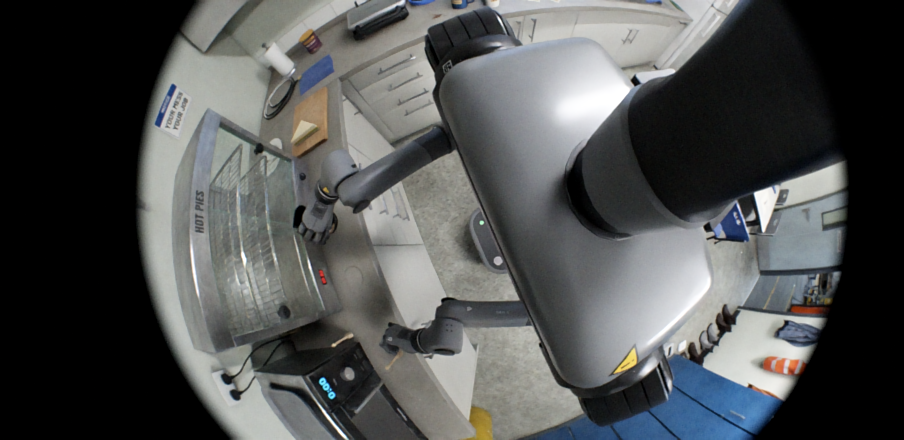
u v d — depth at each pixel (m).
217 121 0.217
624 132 0.066
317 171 0.658
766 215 0.795
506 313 0.434
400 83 1.044
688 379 0.839
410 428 0.430
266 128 0.709
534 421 1.194
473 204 1.556
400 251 0.942
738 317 1.161
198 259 0.127
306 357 0.406
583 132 0.133
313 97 0.703
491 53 0.151
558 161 0.129
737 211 0.759
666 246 0.118
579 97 0.138
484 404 1.245
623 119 0.067
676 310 0.109
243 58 0.508
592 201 0.101
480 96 0.138
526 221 0.124
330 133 0.687
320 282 0.512
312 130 0.645
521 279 0.131
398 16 0.769
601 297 0.113
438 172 1.601
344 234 0.615
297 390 0.248
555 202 0.124
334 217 0.594
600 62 0.146
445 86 0.151
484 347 1.358
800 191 0.662
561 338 0.115
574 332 0.111
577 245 0.119
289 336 0.525
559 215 0.122
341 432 0.231
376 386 0.426
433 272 1.272
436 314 0.438
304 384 0.257
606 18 1.013
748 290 1.326
